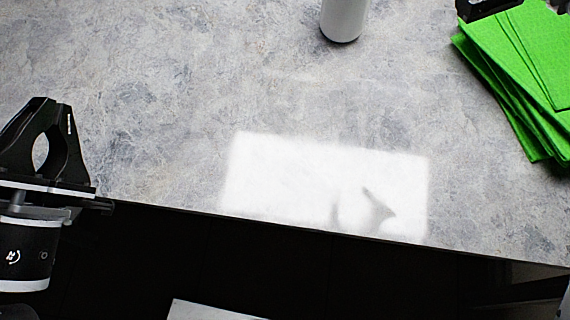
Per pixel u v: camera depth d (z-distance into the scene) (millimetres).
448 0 710
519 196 586
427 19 695
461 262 1348
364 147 612
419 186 590
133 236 1374
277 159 604
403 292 1314
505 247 560
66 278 1325
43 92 643
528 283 961
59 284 1319
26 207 318
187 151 608
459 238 564
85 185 373
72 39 678
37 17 694
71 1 706
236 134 618
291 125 624
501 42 599
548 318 1288
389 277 1330
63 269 1335
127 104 636
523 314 1291
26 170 327
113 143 612
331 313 1290
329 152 609
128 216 1398
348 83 650
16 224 317
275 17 696
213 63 663
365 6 597
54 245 343
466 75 656
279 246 1364
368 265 1343
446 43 678
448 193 587
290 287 1318
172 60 664
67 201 367
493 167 601
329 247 1363
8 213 325
